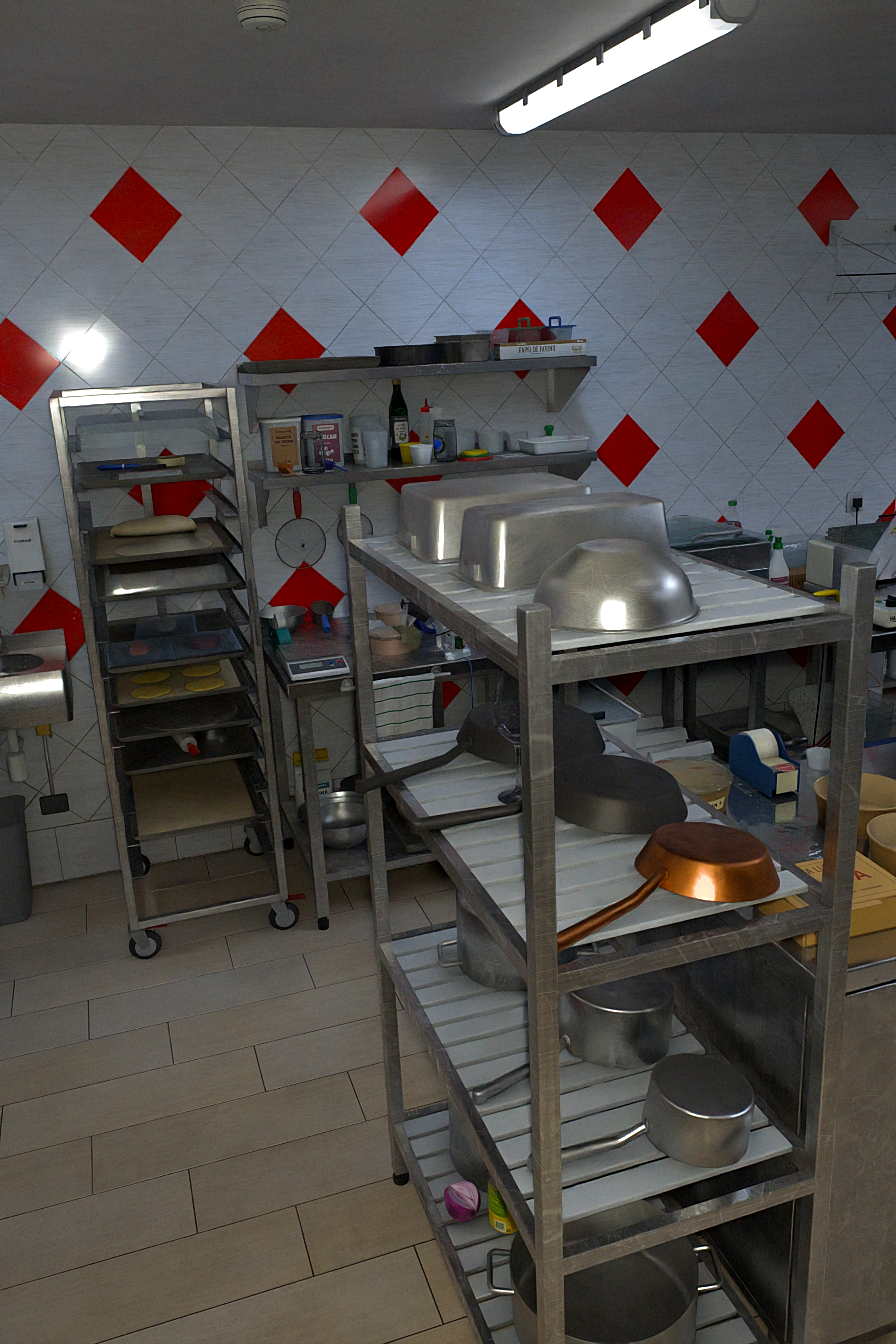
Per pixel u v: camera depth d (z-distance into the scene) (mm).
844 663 1329
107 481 2897
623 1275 1935
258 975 3220
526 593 1497
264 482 3392
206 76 2745
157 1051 2893
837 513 4512
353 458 3775
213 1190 2407
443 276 3715
